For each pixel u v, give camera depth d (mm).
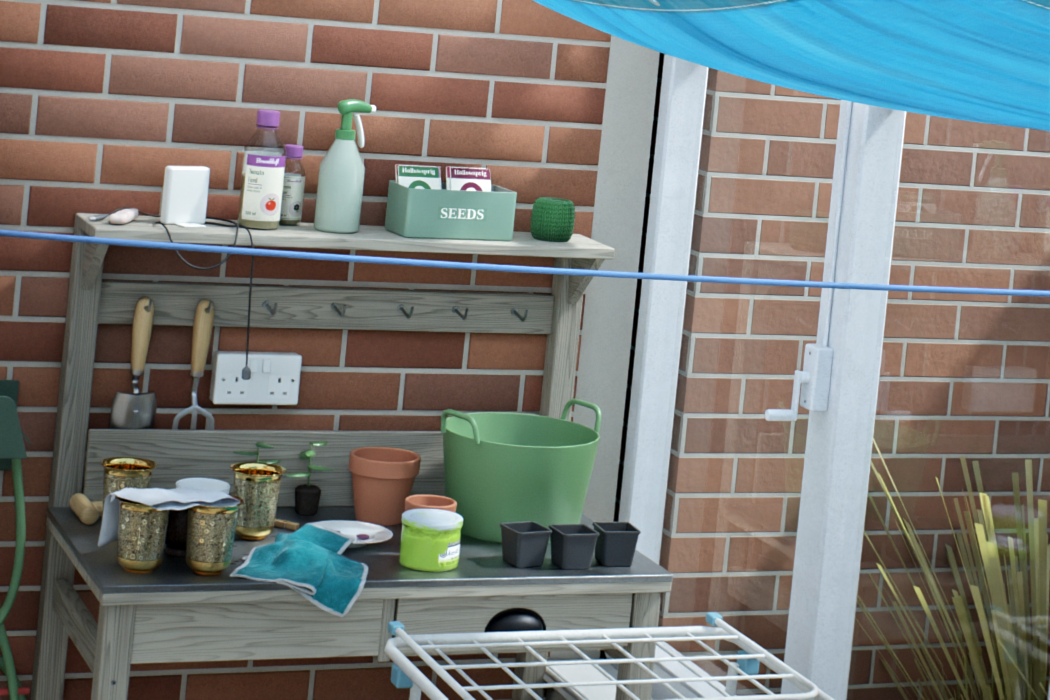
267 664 4343
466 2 4415
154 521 3768
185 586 3744
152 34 4187
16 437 4003
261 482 4018
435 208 4261
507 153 4466
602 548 4089
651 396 4572
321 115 4319
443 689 4482
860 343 3897
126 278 4201
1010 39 1932
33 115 4119
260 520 4025
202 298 4226
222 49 4239
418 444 4364
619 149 4562
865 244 3889
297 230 4203
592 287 4558
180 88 4213
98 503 4075
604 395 4582
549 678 4482
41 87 4117
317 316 4312
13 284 4119
